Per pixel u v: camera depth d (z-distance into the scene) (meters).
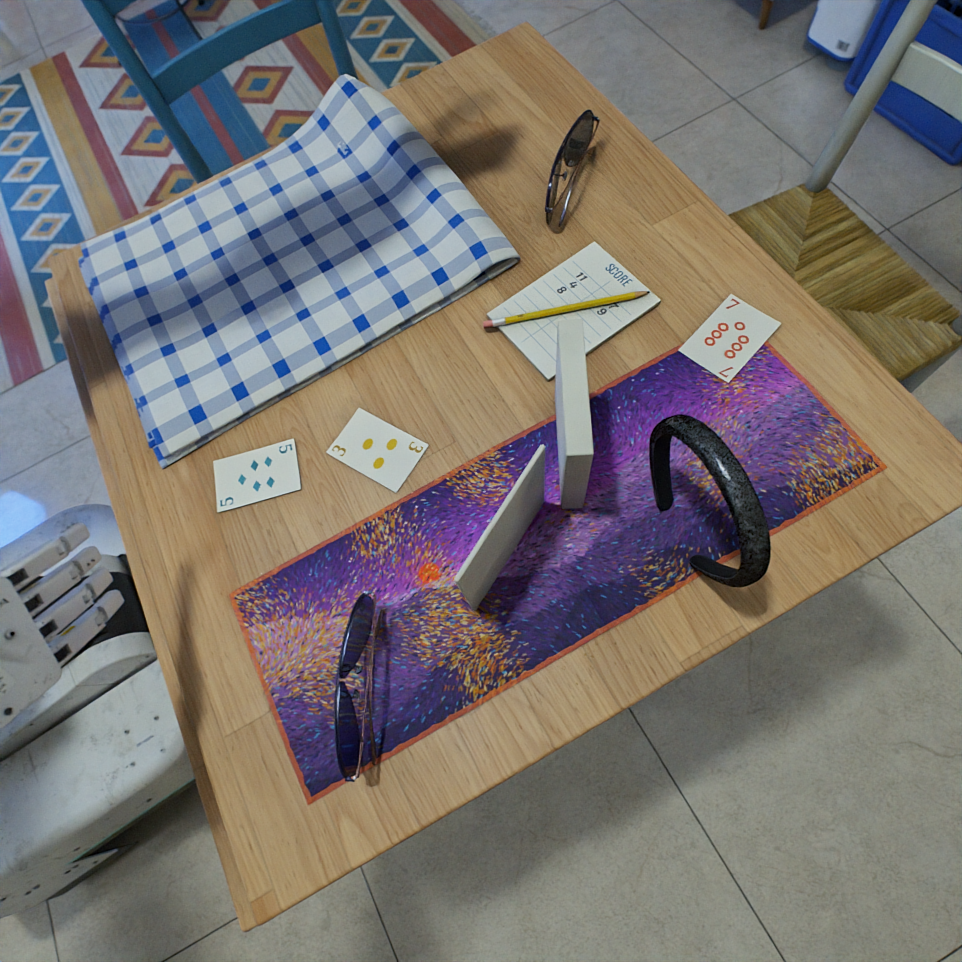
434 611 0.526
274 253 0.692
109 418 0.652
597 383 0.589
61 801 0.870
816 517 0.514
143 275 0.703
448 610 0.525
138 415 0.648
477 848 1.108
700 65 1.781
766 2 1.736
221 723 0.515
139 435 0.638
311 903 1.110
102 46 2.217
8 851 0.854
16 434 1.606
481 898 1.078
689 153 1.660
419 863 1.112
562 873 1.076
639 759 1.128
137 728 0.894
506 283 0.648
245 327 0.657
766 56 1.759
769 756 1.101
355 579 0.547
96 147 2.004
